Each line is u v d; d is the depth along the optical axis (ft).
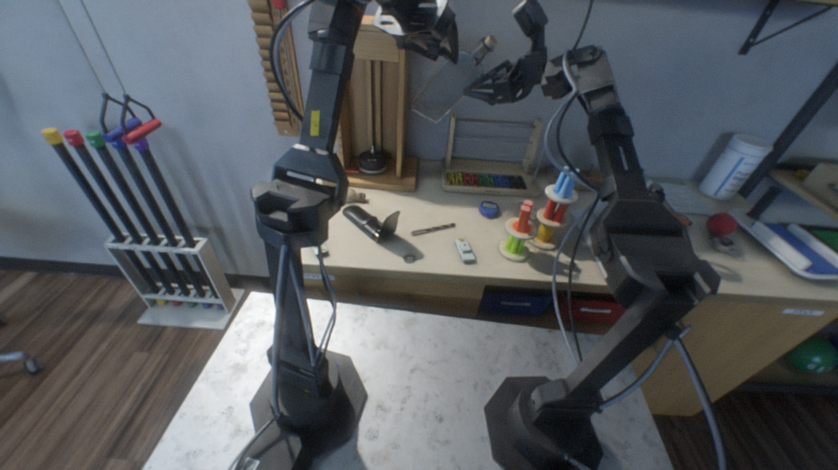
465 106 3.664
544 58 1.728
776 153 3.733
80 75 3.608
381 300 2.972
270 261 1.424
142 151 3.578
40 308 5.255
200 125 3.934
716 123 3.658
